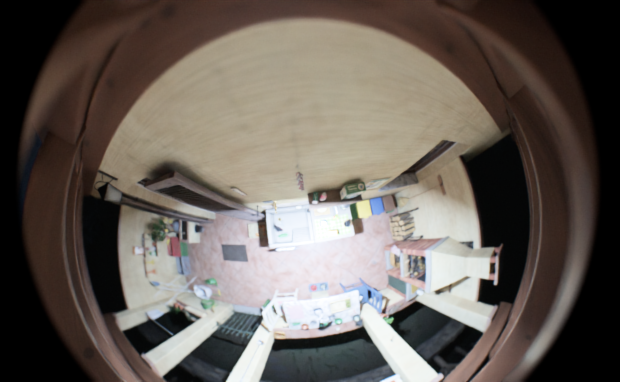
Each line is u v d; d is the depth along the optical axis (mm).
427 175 1592
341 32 150
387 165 976
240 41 139
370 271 2199
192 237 2120
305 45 188
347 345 1406
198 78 181
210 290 1890
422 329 1163
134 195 579
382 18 72
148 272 812
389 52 181
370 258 2303
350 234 1711
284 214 2037
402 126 507
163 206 1143
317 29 145
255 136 492
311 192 1399
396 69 231
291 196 1438
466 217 806
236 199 1272
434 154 1329
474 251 523
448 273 713
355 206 2315
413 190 2051
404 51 161
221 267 2179
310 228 1747
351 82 306
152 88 107
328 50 204
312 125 491
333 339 1535
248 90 288
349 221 1678
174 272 1602
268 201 1475
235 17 62
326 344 1468
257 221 2587
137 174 363
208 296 1695
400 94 326
